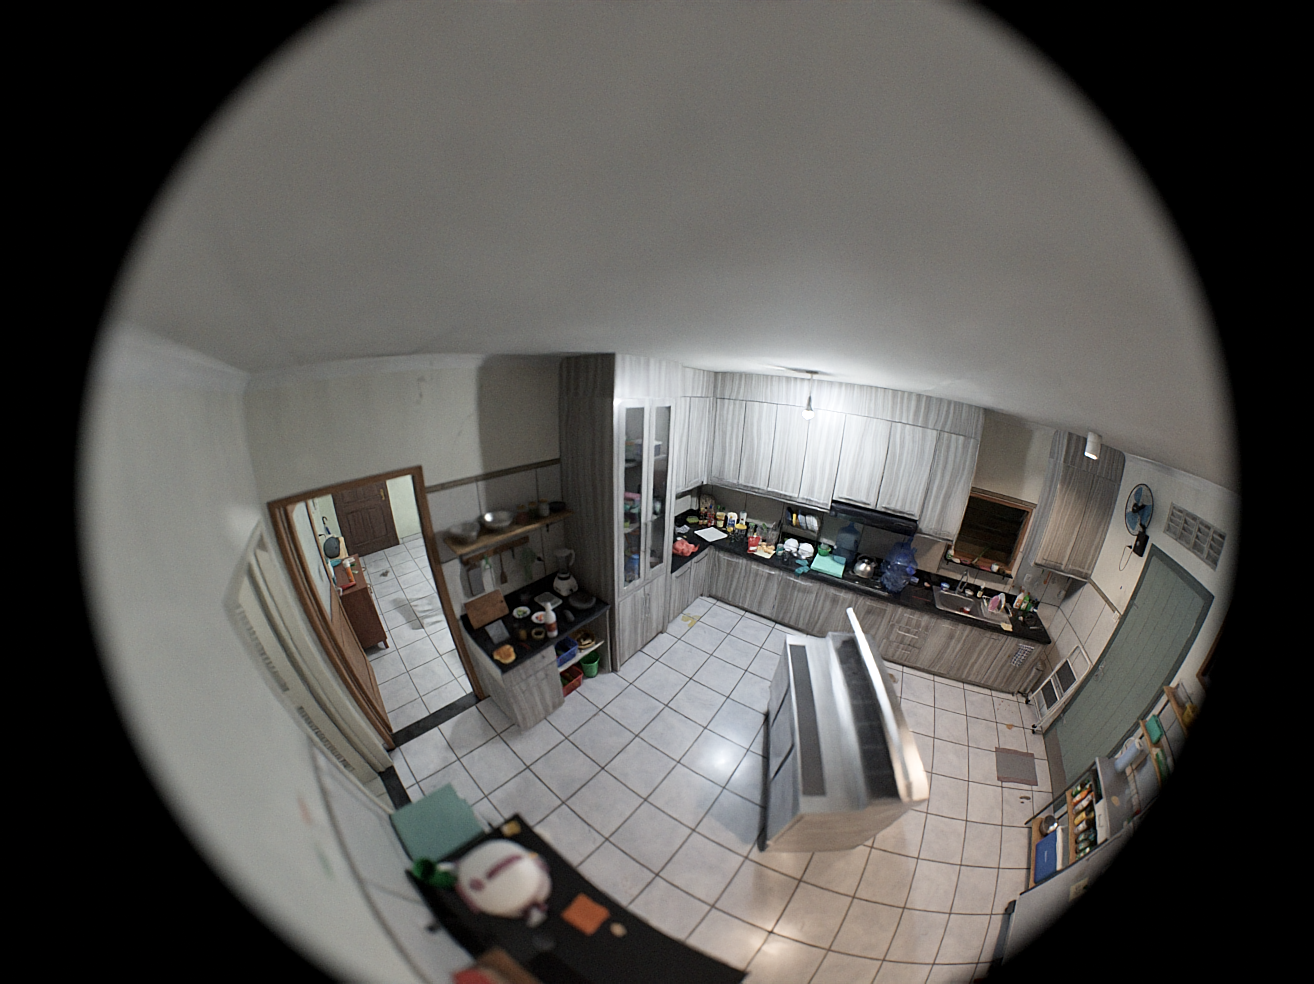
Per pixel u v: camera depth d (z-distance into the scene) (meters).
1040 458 1.901
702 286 0.601
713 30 0.062
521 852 0.666
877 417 2.707
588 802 1.621
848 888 0.855
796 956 0.491
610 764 1.939
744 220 0.312
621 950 0.421
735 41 0.069
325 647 1.257
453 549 1.809
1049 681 1.452
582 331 1.204
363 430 1.378
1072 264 0.112
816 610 3.231
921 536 2.900
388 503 4.462
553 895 0.621
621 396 2.160
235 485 0.638
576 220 0.325
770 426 3.401
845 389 2.835
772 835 1.165
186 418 0.276
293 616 1.018
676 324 1.032
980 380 0.961
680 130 0.164
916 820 1.153
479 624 2.139
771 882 1.032
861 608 2.912
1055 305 0.203
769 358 1.797
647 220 0.331
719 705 2.516
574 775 1.816
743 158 0.193
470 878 0.500
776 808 1.295
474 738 1.948
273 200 0.087
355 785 0.680
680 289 0.633
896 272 0.351
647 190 0.261
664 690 2.681
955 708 1.998
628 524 2.653
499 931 0.405
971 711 1.893
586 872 1.125
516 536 2.421
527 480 2.404
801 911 0.791
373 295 0.449
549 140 0.168
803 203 0.249
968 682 2.224
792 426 3.254
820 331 0.879
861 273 0.395
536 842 0.843
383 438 1.487
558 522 2.744
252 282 0.184
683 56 0.086
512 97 0.110
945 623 2.359
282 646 1.011
